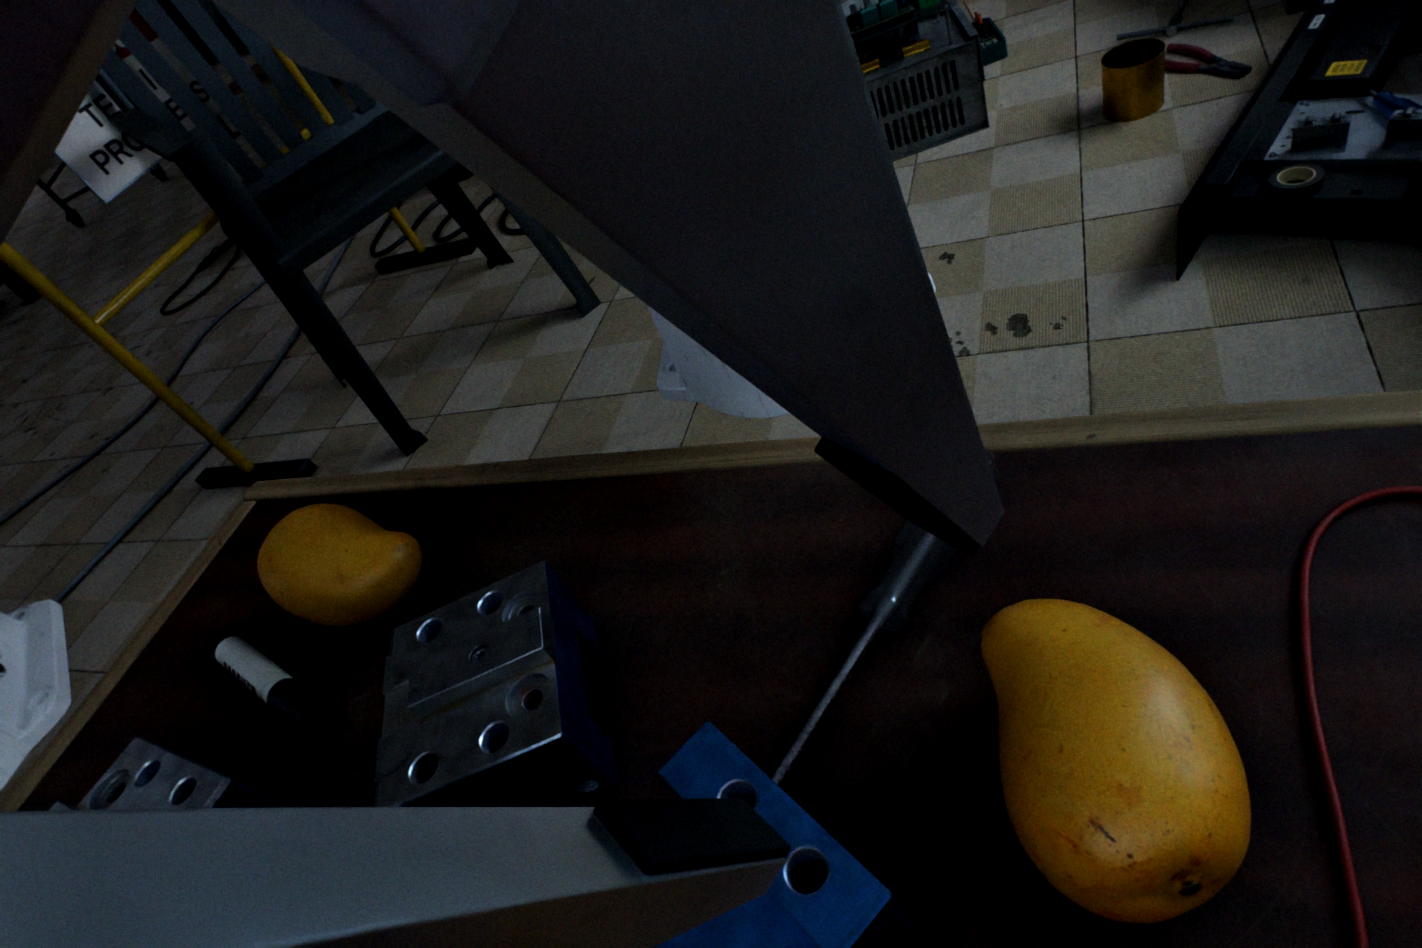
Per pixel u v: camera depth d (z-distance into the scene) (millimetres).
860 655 354
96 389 2562
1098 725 248
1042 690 269
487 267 2098
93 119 1535
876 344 73
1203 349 1081
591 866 86
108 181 1551
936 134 1675
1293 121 1190
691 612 418
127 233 3854
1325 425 357
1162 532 352
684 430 1365
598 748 362
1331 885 254
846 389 73
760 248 57
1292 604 313
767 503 449
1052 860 245
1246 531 339
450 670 362
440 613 405
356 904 63
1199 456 370
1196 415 384
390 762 353
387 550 471
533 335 1770
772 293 60
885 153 62
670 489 486
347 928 60
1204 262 1186
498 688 358
